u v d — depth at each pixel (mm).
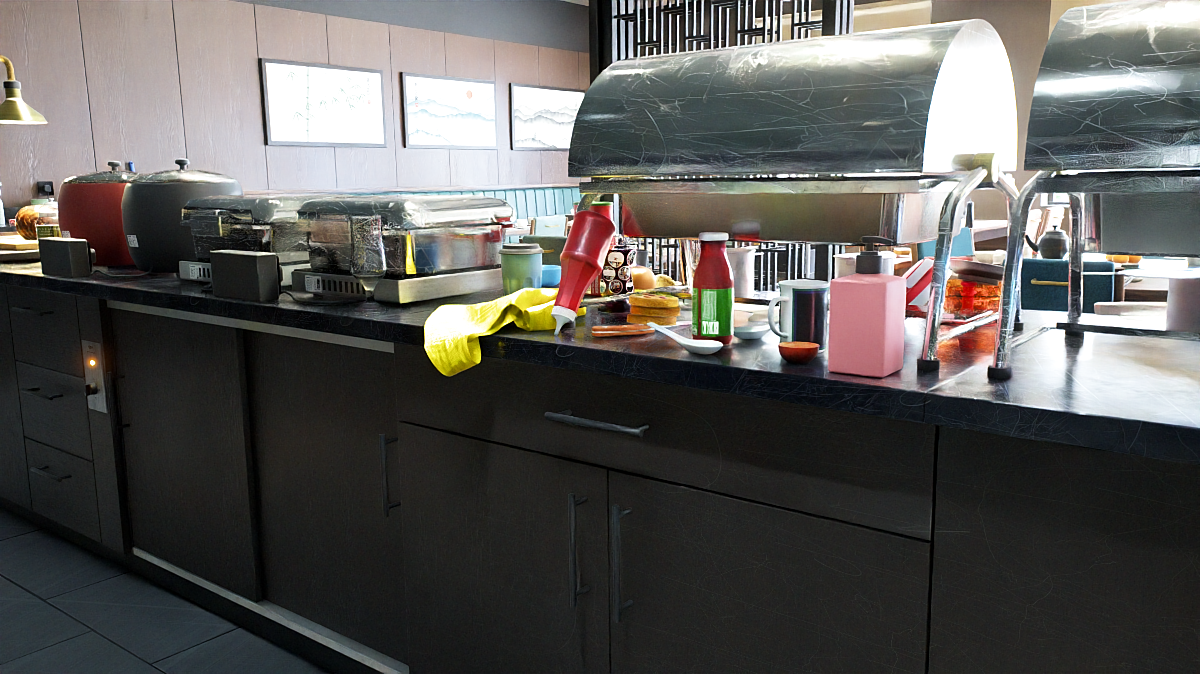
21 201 5820
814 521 1344
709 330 1479
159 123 6421
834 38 1452
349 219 2021
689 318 1785
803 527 1356
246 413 2314
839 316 1266
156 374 2545
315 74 7280
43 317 2881
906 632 1281
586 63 9780
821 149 1347
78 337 2752
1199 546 1053
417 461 1878
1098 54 1158
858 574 1313
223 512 2427
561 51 9467
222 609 2588
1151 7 1178
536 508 1688
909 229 1394
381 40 7761
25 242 3283
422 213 1988
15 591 2784
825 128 1345
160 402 2553
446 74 8332
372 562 2098
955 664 1245
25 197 5834
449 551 1855
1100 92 1137
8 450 3202
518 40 8982
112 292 2474
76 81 5997
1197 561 1057
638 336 1594
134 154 6312
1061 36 1204
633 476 1539
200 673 2302
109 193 2884
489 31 8682
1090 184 1156
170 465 2568
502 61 8847
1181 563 1067
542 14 9204
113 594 2749
